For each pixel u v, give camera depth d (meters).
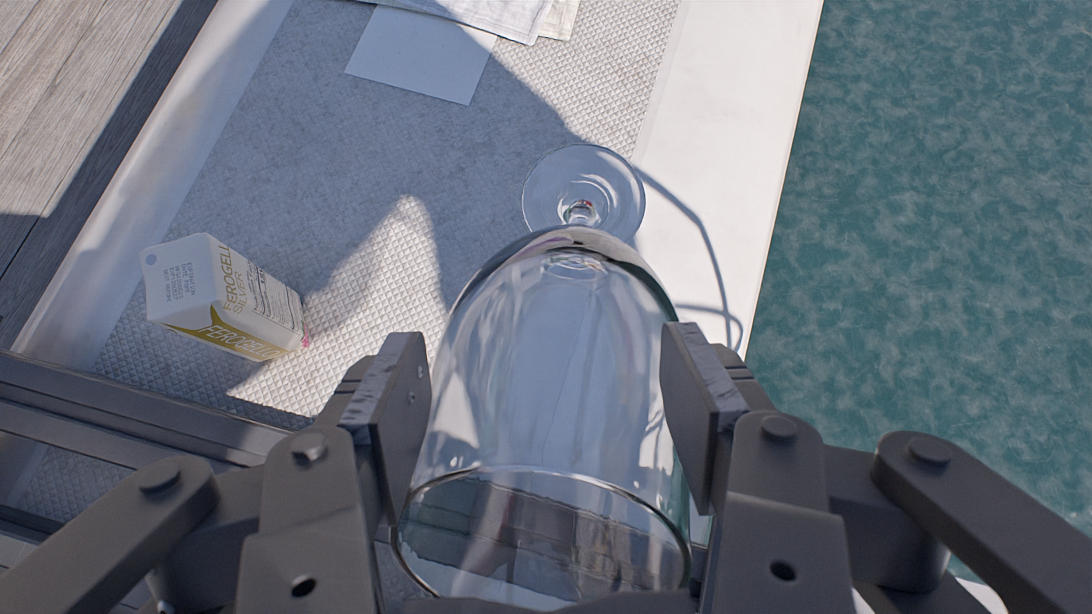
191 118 0.408
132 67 1.170
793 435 0.078
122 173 0.422
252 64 0.417
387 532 0.283
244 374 0.349
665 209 0.382
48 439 0.299
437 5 0.422
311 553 0.057
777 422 0.080
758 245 0.425
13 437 0.344
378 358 0.108
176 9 1.209
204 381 0.348
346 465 0.077
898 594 0.077
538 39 0.418
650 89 0.404
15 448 0.341
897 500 0.073
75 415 0.309
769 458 0.076
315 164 0.390
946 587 0.078
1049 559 0.059
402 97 0.405
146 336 0.357
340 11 0.428
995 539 0.062
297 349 0.341
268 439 0.297
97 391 0.306
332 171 0.388
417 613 0.058
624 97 0.402
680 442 0.109
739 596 0.051
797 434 0.080
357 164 0.390
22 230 1.064
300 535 0.059
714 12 0.428
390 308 0.359
